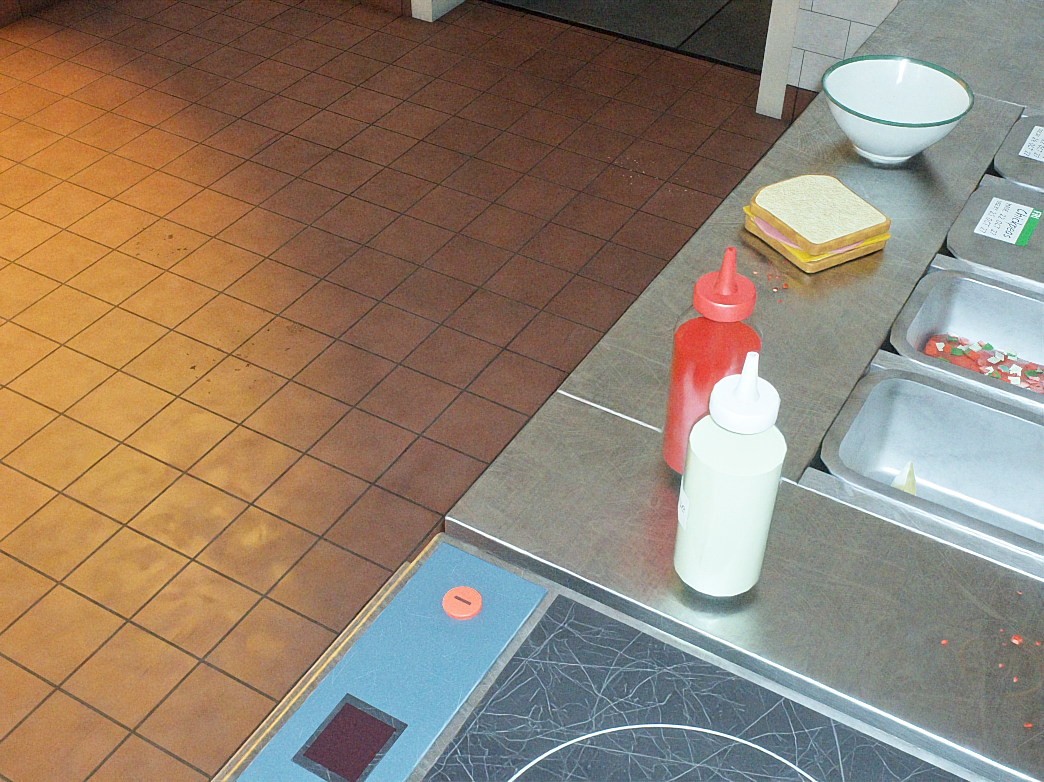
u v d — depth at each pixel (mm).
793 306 1193
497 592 796
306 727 719
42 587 2088
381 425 2400
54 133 3201
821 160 1396
